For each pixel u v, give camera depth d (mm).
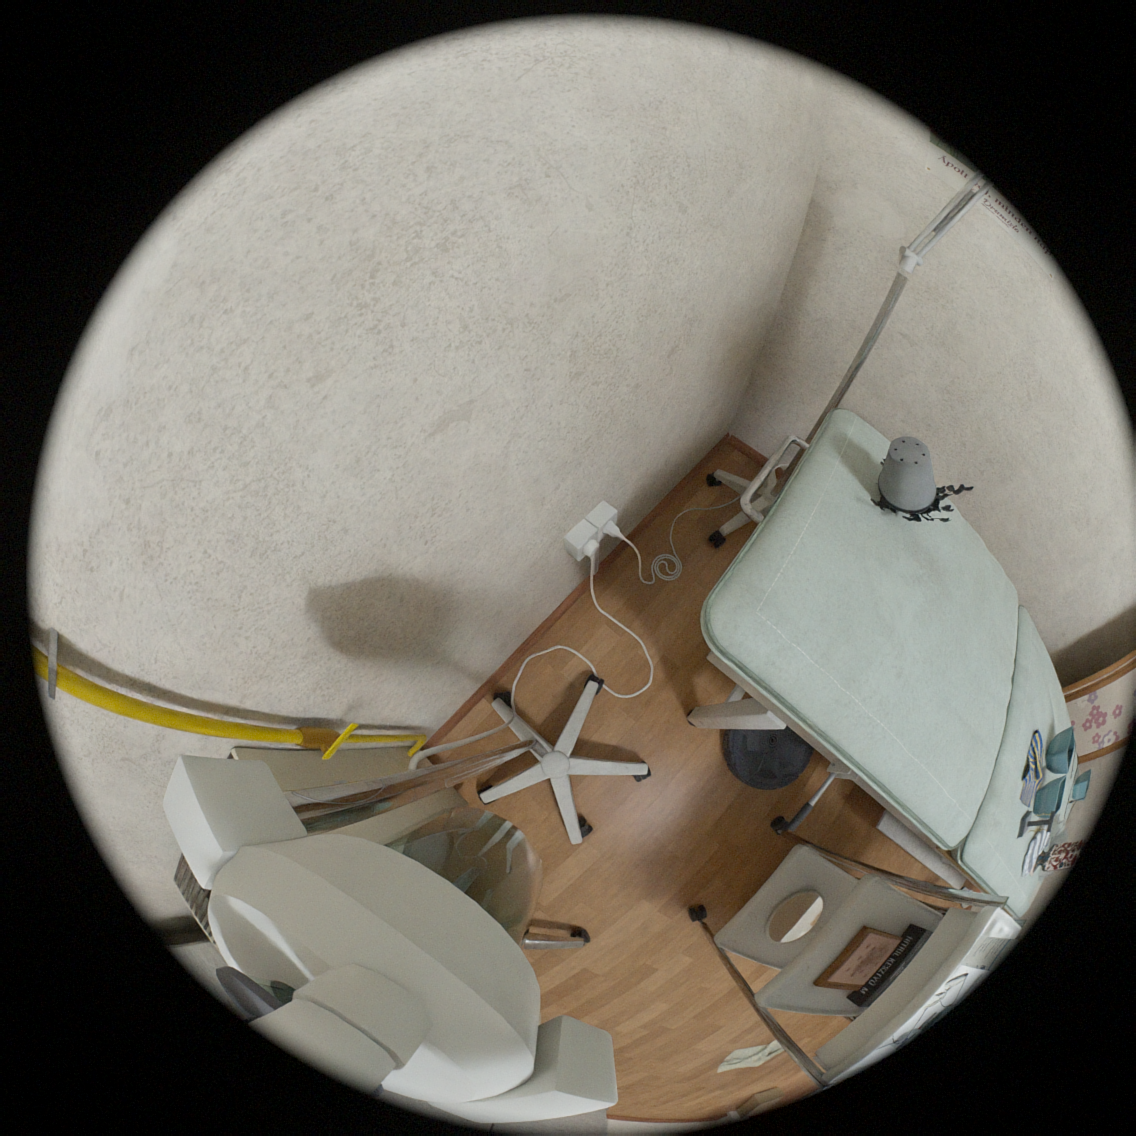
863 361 530
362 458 256
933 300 377
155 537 109
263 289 93
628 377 504
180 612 151
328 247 107
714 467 1297
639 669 994
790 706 338
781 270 610
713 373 765
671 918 680
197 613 170
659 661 1003
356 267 135
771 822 786
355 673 428
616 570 1118
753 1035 341
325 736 379
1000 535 595
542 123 103
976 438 526
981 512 634
